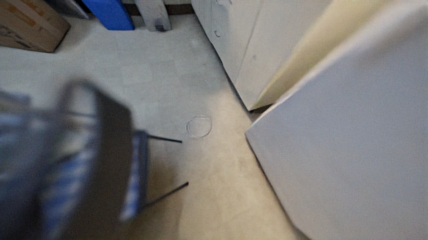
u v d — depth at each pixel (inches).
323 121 14.34
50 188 16.32
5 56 46.91
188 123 40.31
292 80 29.75
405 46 9.41
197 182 32.38
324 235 21.27
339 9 16.06
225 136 38.98
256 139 31.39
